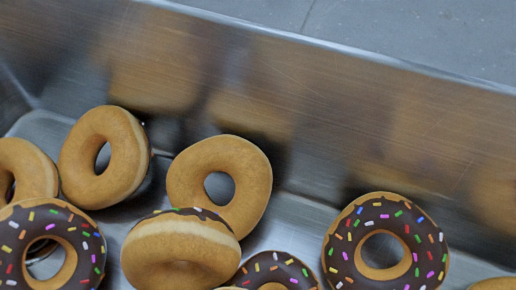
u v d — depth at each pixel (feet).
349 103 0.932
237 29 0.885
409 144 0.963
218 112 1.142
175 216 0.952
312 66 0.888
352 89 0.897
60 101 1.431
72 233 1.082
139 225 0.958
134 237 0.941
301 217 1.290
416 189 1.083
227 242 0.998
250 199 1.110
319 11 5.094
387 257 1.218
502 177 0.935
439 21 4.960
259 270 1.086
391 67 0.815
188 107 1.177
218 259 0.979
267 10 5.121
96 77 1.231
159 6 0.918
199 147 1.132
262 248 1.239
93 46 1.119
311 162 1.163
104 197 1.198
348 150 1.062
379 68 0.827
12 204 1.042
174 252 0.923
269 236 1.259
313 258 1.220
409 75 0.814
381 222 1.056
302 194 1.314
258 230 1.270
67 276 1.093
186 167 1.134
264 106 1.050
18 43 1.244
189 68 1.043
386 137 0.973
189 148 1.155
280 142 1.144
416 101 0.858
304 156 1.153
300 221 1.283
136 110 1.293
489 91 0.775
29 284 1.034
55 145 1.451
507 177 0.929
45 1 1.047
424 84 0.817
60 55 1.211
